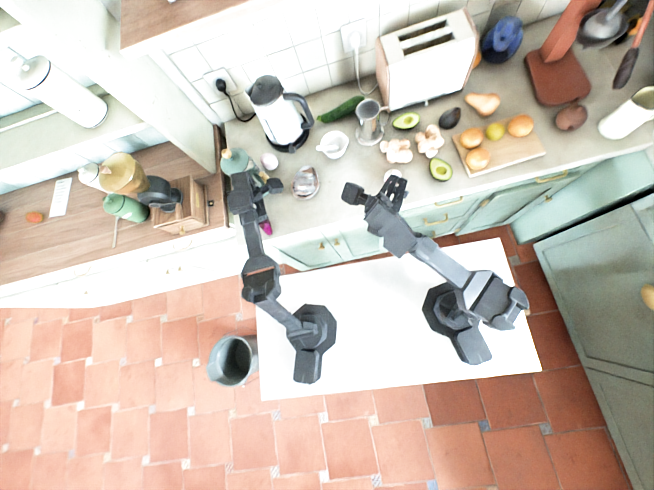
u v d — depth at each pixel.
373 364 0.937
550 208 1.263
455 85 0.886
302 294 1.043
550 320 1.492
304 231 0.919
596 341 1.214
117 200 0.938
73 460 1.814
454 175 0.862
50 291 1.378
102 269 1.269
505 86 0.901
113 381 1.895
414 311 0.952
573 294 1.288
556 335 1.470
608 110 0.820
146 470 1.708
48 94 0.670
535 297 1.531
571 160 0.806
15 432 1.944
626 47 0.856
